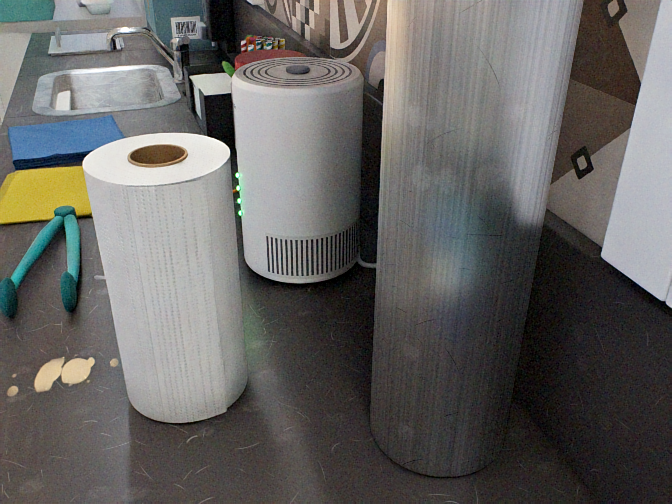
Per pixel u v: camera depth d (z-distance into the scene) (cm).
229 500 50.6
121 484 51.9
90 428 57.3
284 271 75.9
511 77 36.7
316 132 67.8
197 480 52.3
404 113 40.2
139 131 125.2
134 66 168.6
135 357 55.0
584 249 48.3
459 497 50.9
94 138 117.6
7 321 71.2
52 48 183.2
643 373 43.8
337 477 52.6
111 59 175.8
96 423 57.8
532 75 37.0
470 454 51.5
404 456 52.6
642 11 41.6
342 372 63.8
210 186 49.0
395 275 45.9
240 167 73.8
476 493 51.2
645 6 41.3
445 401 48.5
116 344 67.6
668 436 42.4
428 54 37.4
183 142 54.1
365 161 88.6
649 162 39.5
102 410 59.2
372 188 87.6
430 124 39.1
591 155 48.2
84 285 77.5
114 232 49.1
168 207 47.4
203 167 49.4
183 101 142.4
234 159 112.7
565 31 36.9
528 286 46.3
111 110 136.2
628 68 43.4
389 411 51.9
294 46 113.6
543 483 52.1
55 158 110.0
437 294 44.2
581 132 48.8
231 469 53.3
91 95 166.5
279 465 53.7
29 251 79.3
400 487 51.7
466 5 35.1
